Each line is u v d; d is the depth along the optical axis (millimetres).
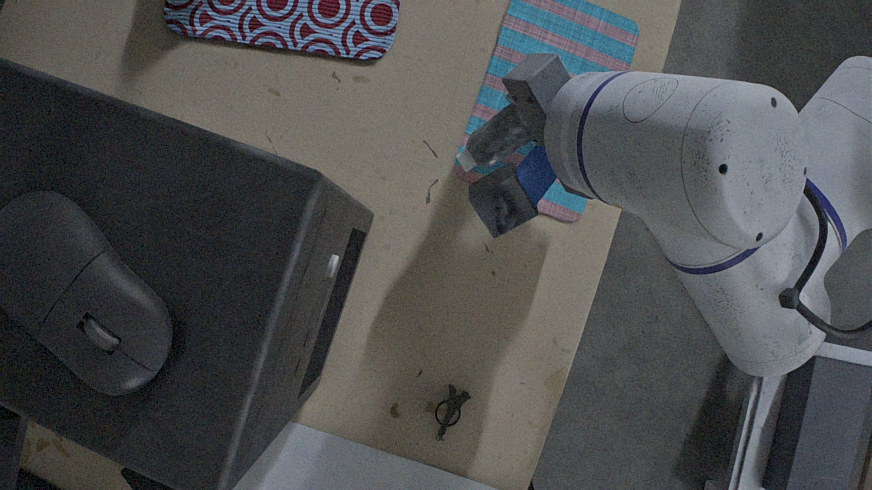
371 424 716
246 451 389
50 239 323
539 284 718
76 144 360
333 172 720
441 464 715
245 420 360
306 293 420
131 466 357
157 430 357
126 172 360
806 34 1488
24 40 723
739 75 1486
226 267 359
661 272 1478
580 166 541
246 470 410
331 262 485
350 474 714
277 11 720
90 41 723
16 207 331
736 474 1337
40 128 360
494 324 718
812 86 1486
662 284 1478
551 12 722
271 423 455
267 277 359
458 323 718
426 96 722
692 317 1477
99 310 325
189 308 358
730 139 413
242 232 359
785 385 1320
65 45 723
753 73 1486
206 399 358
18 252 321
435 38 723
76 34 723
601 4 724
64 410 357
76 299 322
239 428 358
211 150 360
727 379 1474
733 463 1343
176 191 359
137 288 336
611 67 721
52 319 320
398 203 720
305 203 360
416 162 721
